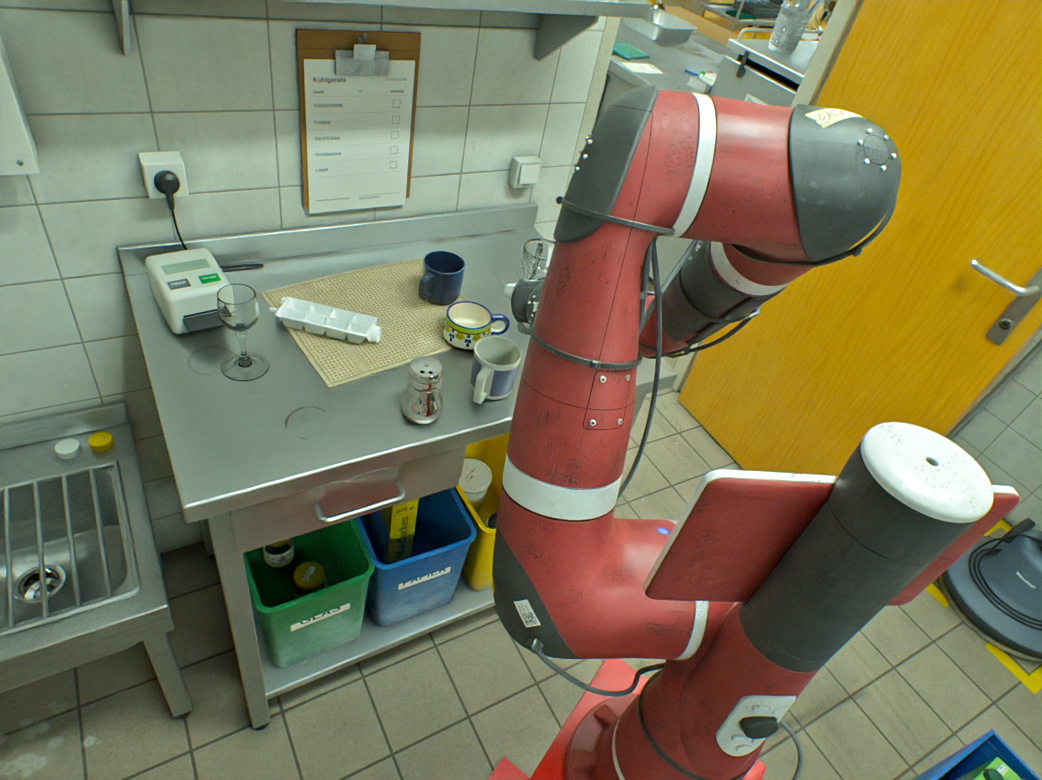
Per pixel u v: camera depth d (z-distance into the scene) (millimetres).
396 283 1404
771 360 2249
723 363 2439
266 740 1552
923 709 1889
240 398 1097
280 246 1389
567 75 1468
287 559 1680
